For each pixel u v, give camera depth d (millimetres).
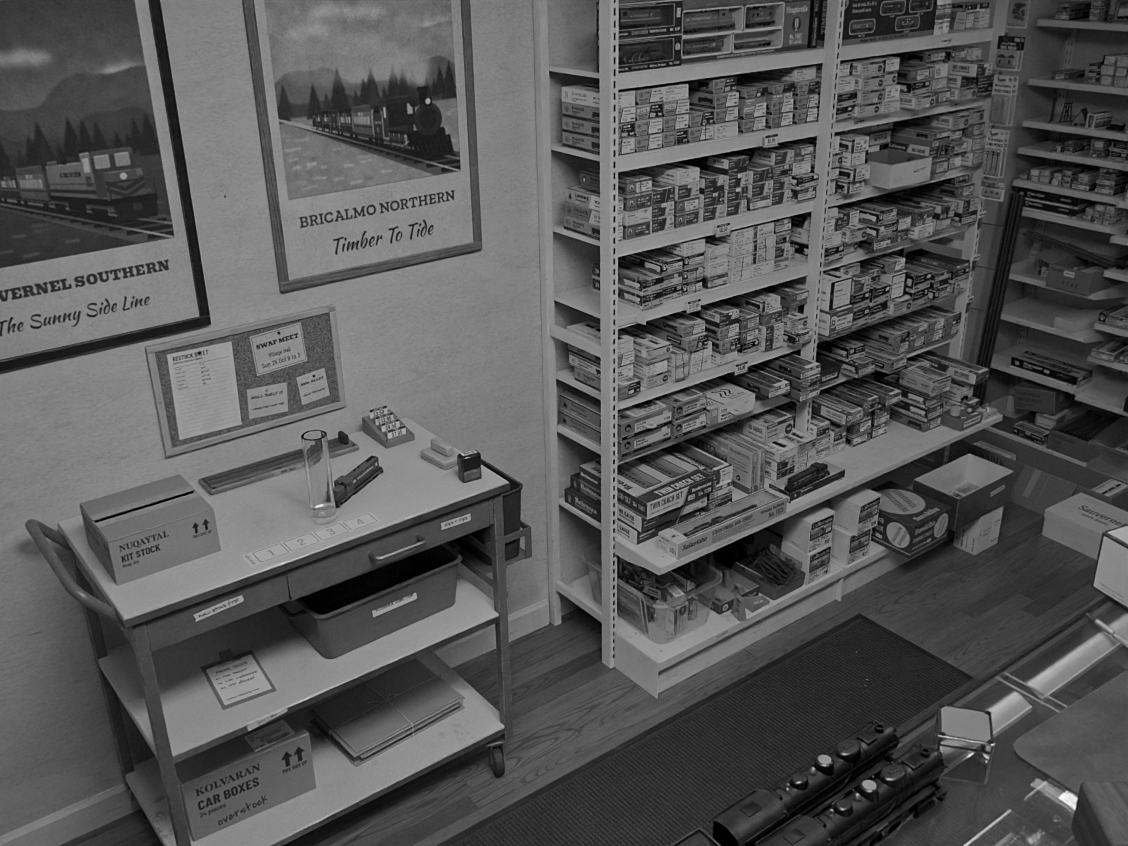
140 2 2228
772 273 3251
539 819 2773
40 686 2577
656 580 3322
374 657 2572
